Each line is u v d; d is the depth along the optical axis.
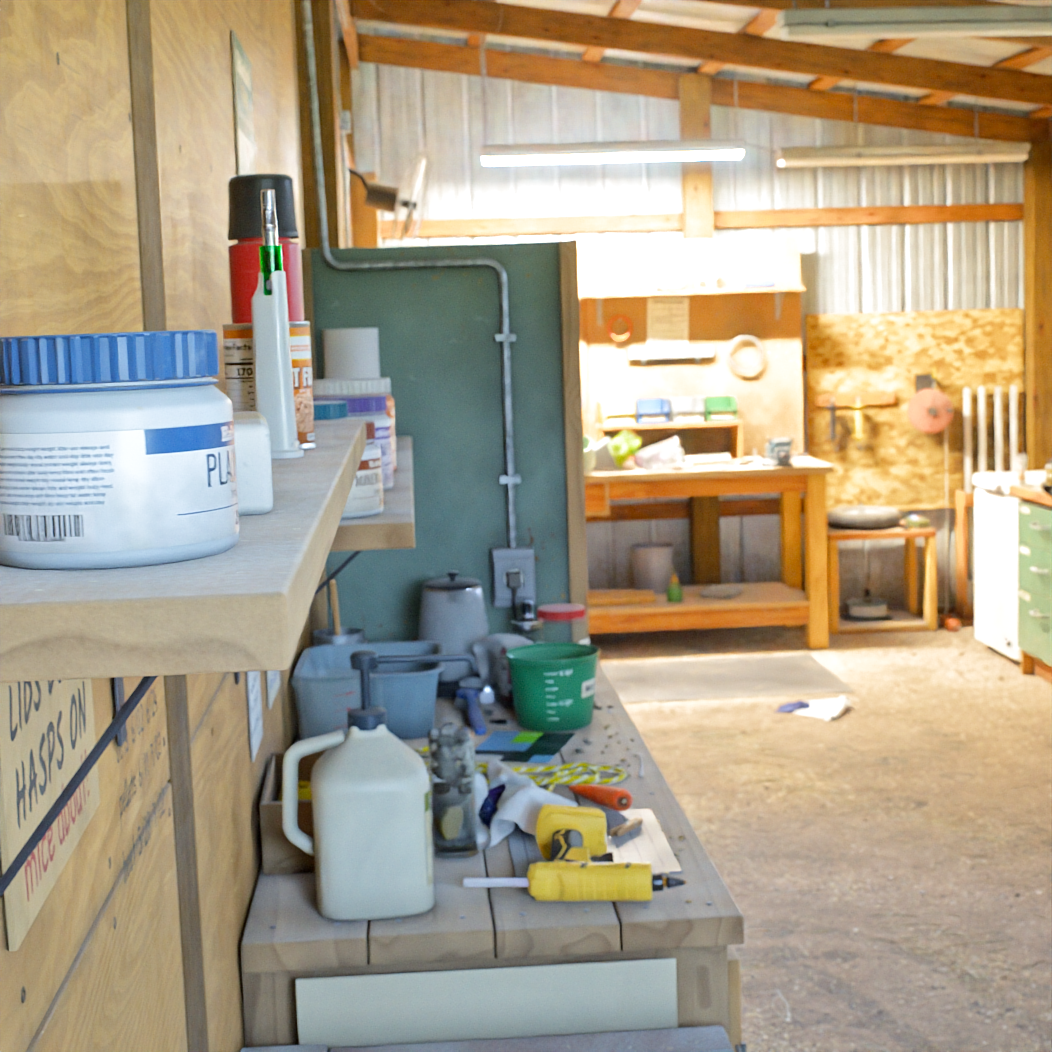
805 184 9.026
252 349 1.467
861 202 9.071
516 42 8.780
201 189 2.049
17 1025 0.983
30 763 1.016
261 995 2.109
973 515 9.280
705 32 7.601
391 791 2.135
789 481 8.340
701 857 2.363
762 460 8.709
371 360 3.482
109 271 1.397
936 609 9.285
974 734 6.661
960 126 8.999
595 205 8.963
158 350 0.773
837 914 4.724
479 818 2.511
